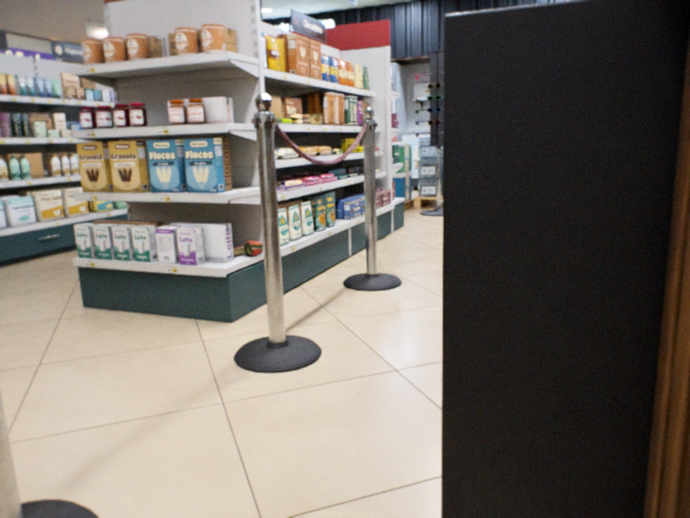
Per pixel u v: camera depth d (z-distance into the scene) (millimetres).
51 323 2545
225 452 1436
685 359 308
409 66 8723
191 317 2544
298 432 1523
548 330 441
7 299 2980
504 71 413
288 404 1688
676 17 367
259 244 2632
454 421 488
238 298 2502
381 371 1907
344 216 3737
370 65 4475
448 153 441
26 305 2854
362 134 2785
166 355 2113
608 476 447
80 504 1244
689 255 312
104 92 4745
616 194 403
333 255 3489
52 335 2387
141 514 1203
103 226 2622
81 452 1456
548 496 470
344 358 2031
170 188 2505
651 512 386
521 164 423
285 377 1882
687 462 292
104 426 1589
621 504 448
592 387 437
